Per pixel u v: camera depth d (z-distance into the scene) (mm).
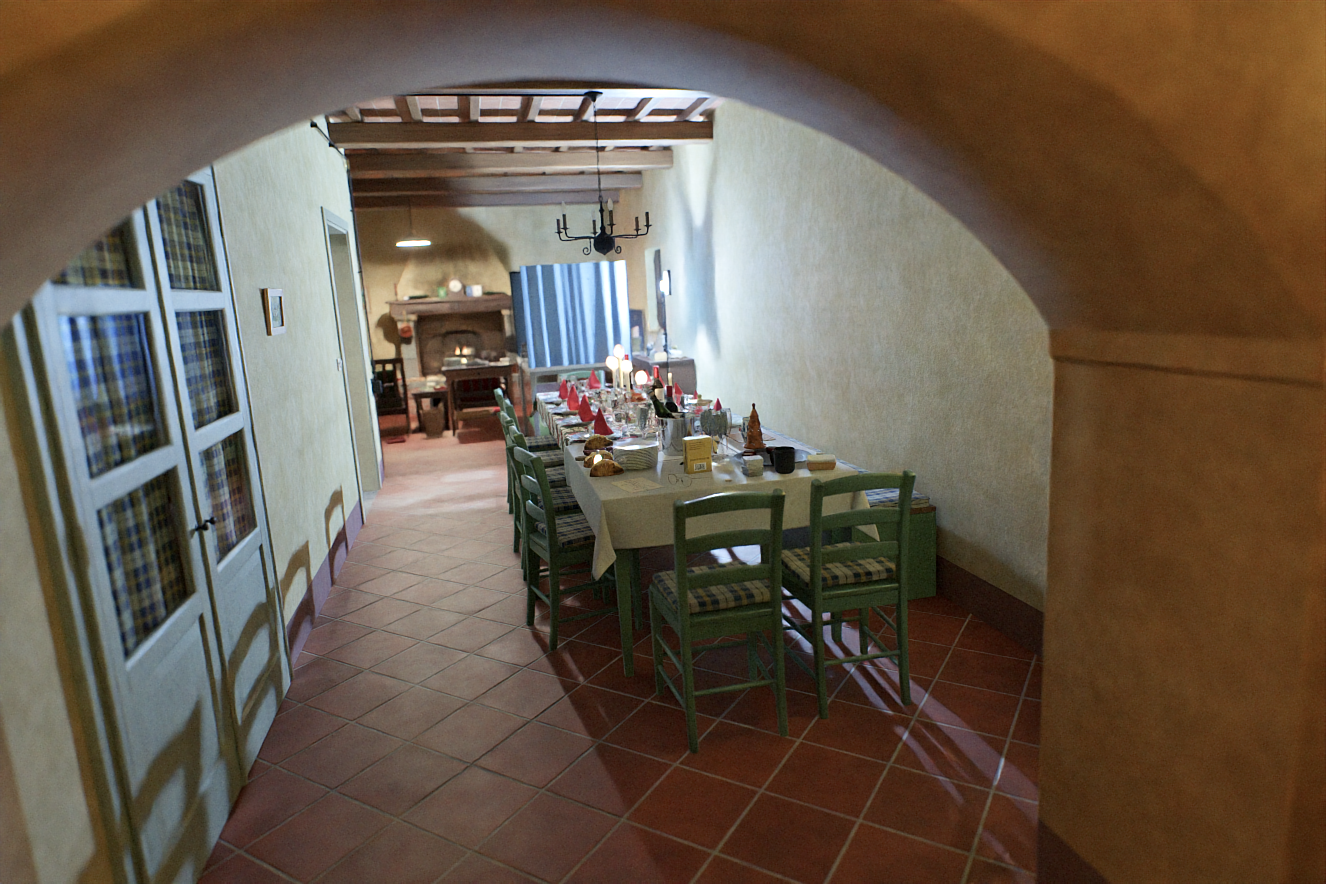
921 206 3711
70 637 1701
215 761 2428
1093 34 1011
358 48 1078
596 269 7197
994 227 1577
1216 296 1289
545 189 9105
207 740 2360
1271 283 1182
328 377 4952
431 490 6582
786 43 1175
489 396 9767
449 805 2465
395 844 2302
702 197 7057
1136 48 1029
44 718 1598
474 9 1036
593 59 1315
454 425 9403
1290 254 1143
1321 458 1229
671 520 3091
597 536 2997
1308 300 1168
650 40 1219
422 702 3106
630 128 6426
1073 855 1867
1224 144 1085
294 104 1216
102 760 1759
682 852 2204
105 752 1771
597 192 10672
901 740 2680
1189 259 1265
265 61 1010
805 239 5009
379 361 9223
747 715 2883
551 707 3017
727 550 4688
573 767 2625
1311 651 1286
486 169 7489
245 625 2808
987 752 2586
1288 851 1353
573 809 2412
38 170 970
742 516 3161
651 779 2538
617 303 7291
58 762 1632
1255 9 1061
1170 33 1037
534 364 7198
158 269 2303
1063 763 1869
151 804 1955
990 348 3315
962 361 3515
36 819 1541
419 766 2680
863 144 1524
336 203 5965
